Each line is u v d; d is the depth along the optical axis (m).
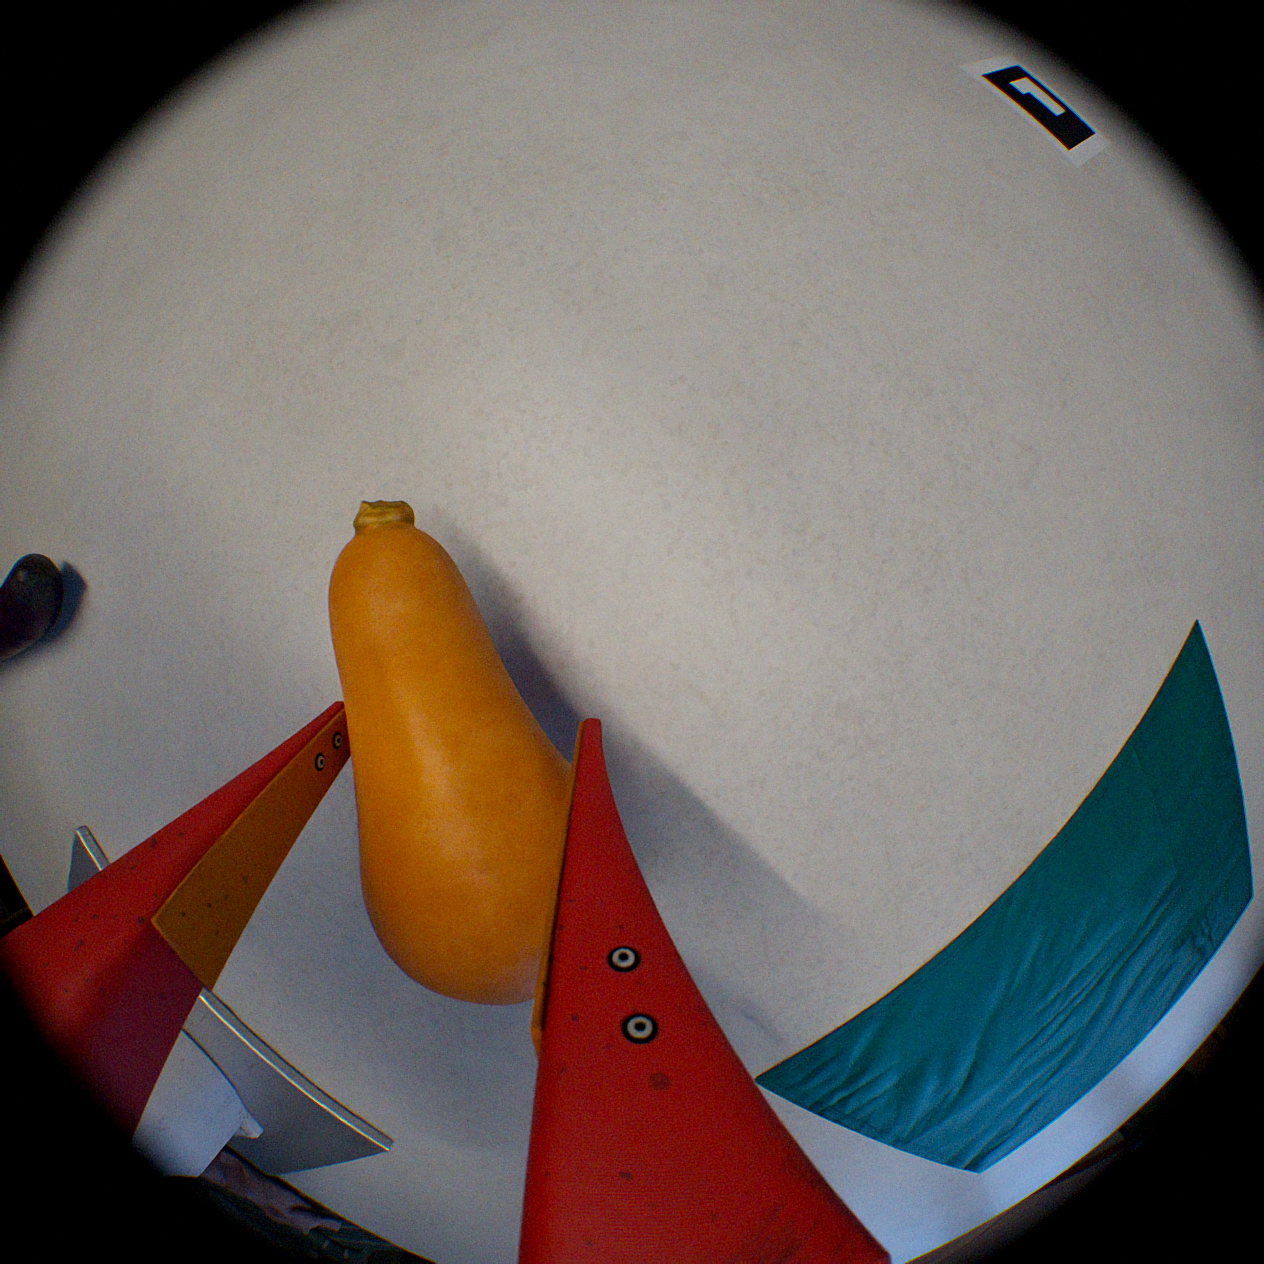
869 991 0.179
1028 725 0.167
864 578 0.165
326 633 0.173
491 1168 0.202
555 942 0.056
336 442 0.167
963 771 0.169
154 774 0.184
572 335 0.161
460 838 0.089
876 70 0.139
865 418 0.160
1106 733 0.166
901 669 0.167
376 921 0.093
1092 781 0.168
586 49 0.144
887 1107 0.187
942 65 0.134
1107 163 0.132
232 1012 0.198
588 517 0.166
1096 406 0.153
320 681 0.175
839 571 0.165
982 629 0.165
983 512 0.161
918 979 0.178
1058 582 0.162
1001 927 0.174
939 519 0.162
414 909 0.086
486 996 0.088
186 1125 0.142
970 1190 0.202
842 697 0.169
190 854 0.056
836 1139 0.191
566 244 0.157
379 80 0.147
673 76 0.146
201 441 0.168
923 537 0.163
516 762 0.100
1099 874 0.171
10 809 0.202
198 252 0.159
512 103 0.150
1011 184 0.143
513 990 0.088
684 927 0.178
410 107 0.150
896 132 0.144
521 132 0.152
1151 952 0.175
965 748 0.169
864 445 0.161
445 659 0.096
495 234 0.157
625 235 0.156
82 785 0.190
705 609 0.168
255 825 0.071
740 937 0.178
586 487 0.166
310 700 0.176
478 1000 0.089
